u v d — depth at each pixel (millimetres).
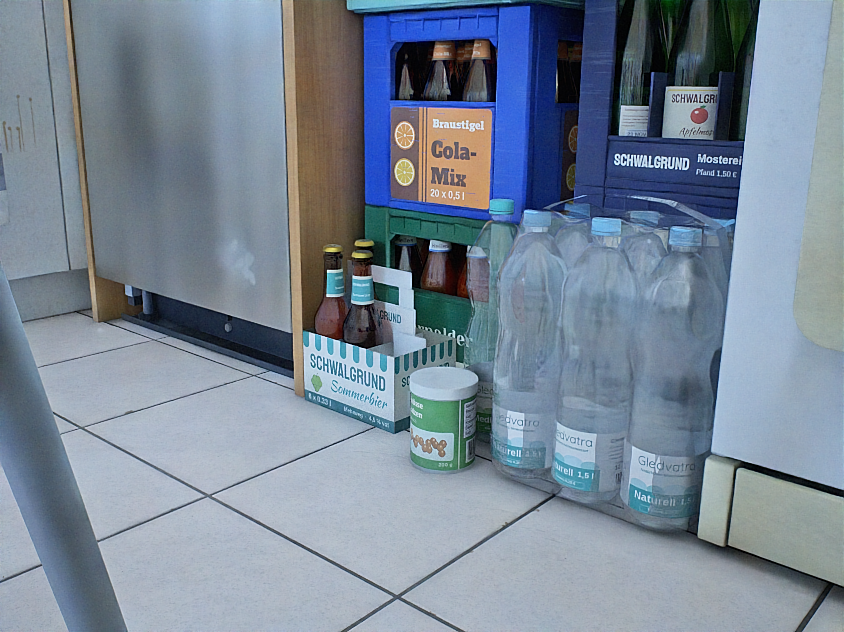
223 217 1336
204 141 1330
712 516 848
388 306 1206
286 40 1157
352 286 1185
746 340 802
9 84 1526
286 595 784
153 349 1517
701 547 874
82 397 1279
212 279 1389
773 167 755
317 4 1167
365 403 1183
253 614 755
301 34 1155
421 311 1262
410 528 906
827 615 762
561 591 795
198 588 793
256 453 1089
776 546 809
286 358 1461
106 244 1601
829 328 721
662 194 1020
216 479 1015
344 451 1098
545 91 1091
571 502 968
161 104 1390
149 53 1385
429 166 1196
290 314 1272
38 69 1560
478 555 855
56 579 377
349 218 1289
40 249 1623
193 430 1160
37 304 1704
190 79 1324
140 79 1417
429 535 892
